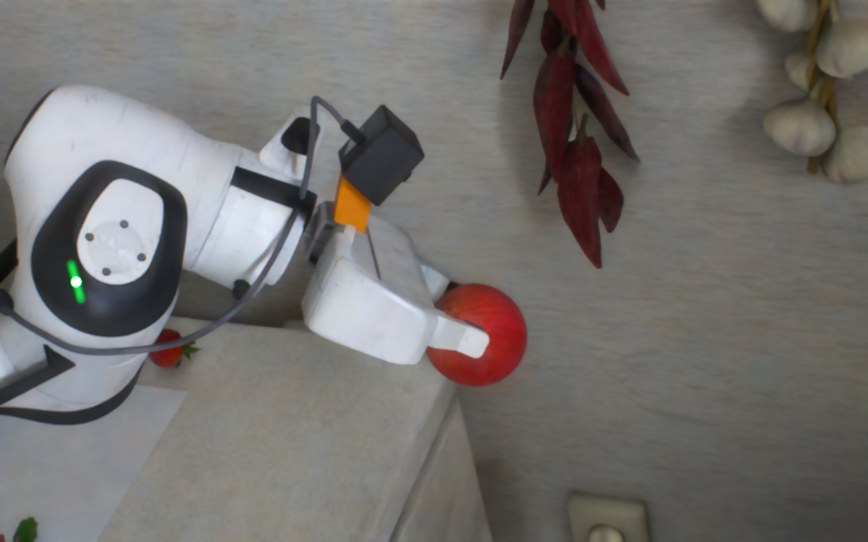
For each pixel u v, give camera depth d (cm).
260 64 147.8
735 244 142.8
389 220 155.8
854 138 123.4
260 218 98.0
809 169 126.8
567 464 171.5
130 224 92.3
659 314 151.8
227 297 172.3
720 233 142.5
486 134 144.1
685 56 131.1
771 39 127.2
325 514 139.2
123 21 150.1
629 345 156.0
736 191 138.7
